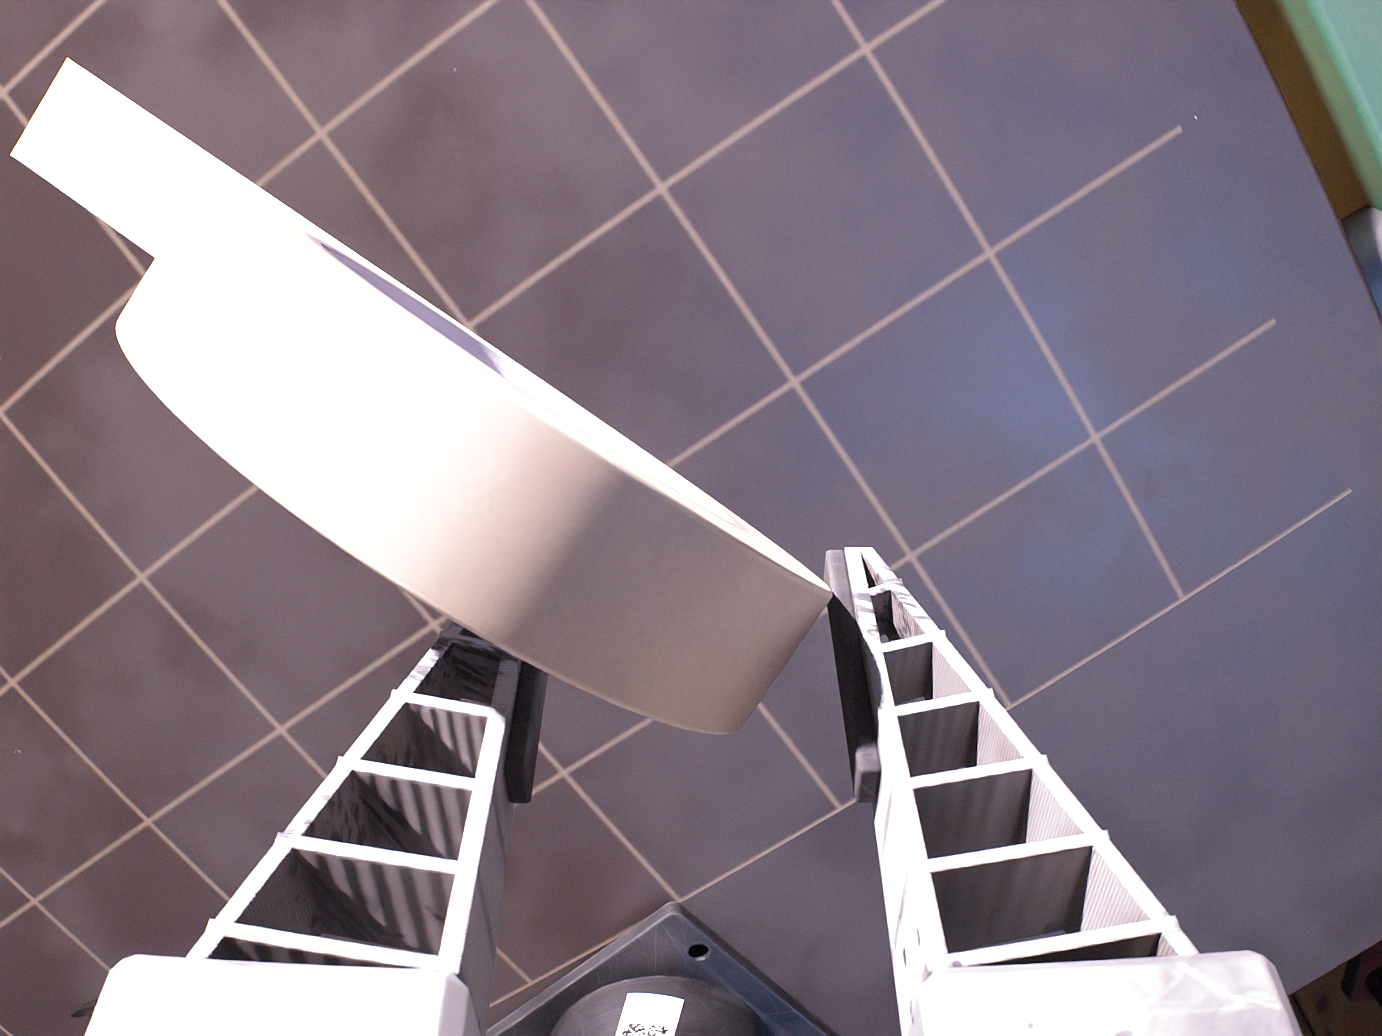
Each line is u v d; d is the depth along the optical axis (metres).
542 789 0.290
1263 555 0.276
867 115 0.233
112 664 0.271
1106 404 0.259
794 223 0.241
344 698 0.277
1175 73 0.232
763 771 0.291
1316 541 0.275
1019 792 0.098
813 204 0.240
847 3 0.225
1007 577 0.274
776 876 0.303
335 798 0.094
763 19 0.225
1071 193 0.241
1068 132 0.236
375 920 0.092
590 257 0.241
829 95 0.231
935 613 0.277
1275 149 0.239
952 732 0.106
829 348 0.251
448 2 0.220
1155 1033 0.072
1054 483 0.266
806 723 0.286
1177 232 0.245
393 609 0.269
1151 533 0.272
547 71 0.227
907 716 0.103
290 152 0.229
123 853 0.292
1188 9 0.227
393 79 0.225
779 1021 0.316
